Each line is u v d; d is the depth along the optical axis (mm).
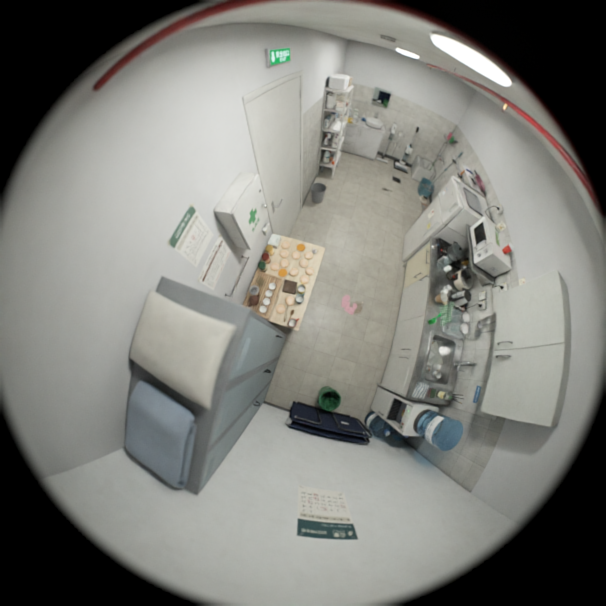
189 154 523
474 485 529
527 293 626
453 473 817
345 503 658
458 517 311
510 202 918
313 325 2418
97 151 178
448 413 1321
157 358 498
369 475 991
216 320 581
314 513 557
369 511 579
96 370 383
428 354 1496
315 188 2737
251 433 1290
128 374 557
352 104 2242
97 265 347
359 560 220
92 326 364
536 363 446
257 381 1210
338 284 2539
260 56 386
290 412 1957
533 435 312
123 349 523
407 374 1625
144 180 400
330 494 738
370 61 1160
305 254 1839
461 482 669
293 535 385
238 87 478
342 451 1361
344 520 510
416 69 950
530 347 533
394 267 2600
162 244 615
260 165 1079
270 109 819
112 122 158
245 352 708
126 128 216
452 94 1048
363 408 2168
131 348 526
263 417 1693
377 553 245
